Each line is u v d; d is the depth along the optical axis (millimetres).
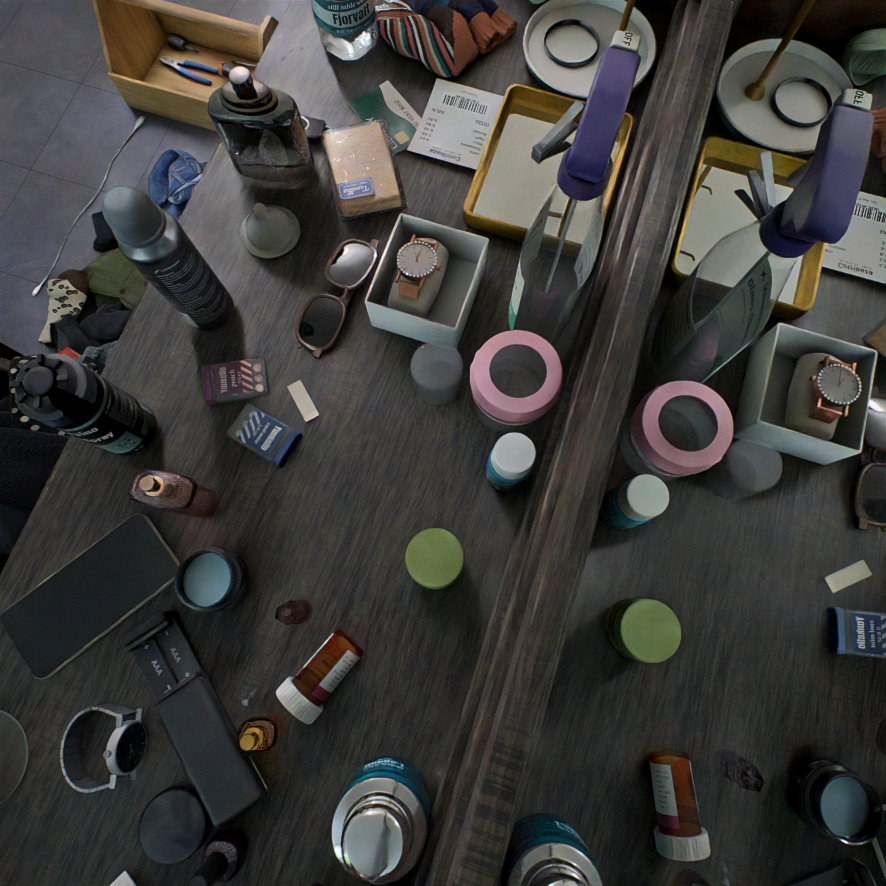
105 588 531
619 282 527
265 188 642
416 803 439
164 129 1692
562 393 540
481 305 606
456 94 667
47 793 498
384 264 571
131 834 490
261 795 478
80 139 1685
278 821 492
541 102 652
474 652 523
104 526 553
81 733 508
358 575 541
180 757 485
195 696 495
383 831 408
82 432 489
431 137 654
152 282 509
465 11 658
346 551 546
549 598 422
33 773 502
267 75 679
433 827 454
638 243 493
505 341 514
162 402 583
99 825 492
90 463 568
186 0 1807
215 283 556
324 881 481
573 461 455
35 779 501
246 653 525
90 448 572
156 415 580
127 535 543
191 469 566
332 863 484
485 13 671
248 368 576
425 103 668
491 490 559
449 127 659
